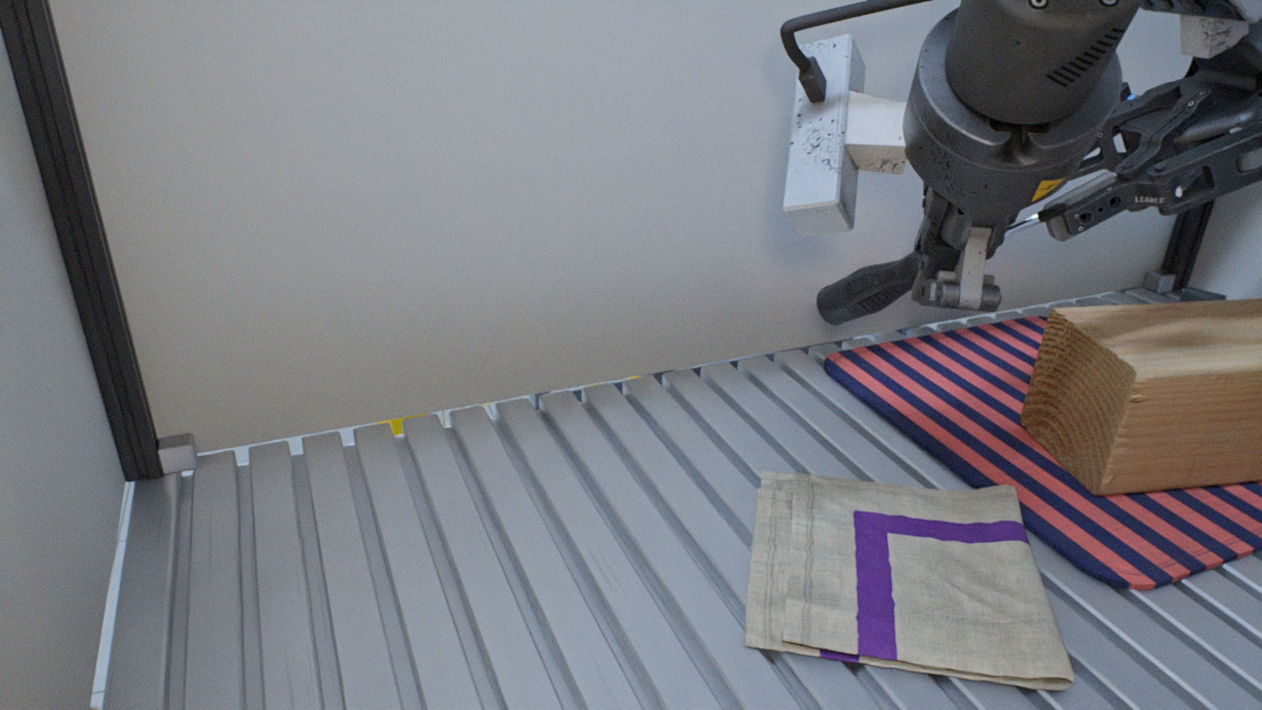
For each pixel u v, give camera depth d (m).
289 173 0.509
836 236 0.683
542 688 0.396
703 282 0.653
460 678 0.400
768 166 0.633
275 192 0.511
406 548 0.481
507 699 0.390
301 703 0.385
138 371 0.517
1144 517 0.512
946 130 0.335
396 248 0.553
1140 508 0.520
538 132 0.557
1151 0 0.468
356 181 0.526
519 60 0.533
